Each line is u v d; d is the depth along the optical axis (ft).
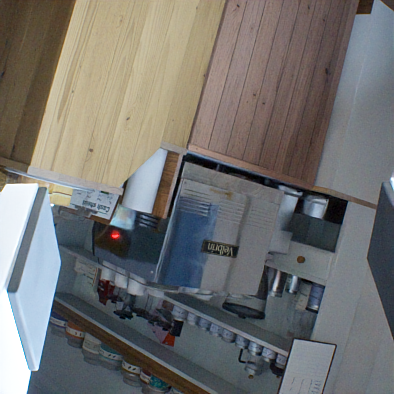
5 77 7.066
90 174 6.626
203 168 7.830
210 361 11.939
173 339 12.762
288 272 9.945
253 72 7.919
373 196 9.722
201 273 8.123
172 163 7.440
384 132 9.622
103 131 6.636
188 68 7.228
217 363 11.804
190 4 7.079
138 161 7.003
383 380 9.159
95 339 13.398
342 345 9.920
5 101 6.938
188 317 11.451
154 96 6.987
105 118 6.623
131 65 6.714
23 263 0.378
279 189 9.290
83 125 6.465
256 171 8.273
